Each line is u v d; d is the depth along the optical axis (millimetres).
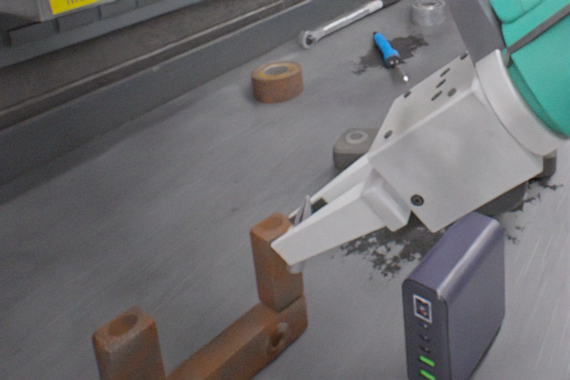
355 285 510
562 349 445
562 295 492
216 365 407
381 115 799
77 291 524
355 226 346
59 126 732
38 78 728
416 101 344
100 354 352
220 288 516
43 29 709
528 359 438
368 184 330
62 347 471
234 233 582
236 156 716
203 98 874
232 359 414
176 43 896
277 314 444
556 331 459
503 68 301
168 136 771
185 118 816
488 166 311
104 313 499
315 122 788
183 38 907
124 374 353
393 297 496
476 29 308
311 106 833
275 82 839
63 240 589
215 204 628
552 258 532
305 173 674
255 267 443
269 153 718
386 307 486
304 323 465
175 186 663
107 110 784
